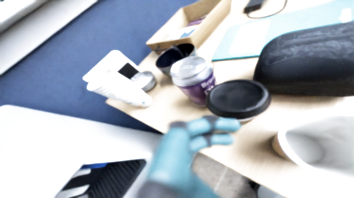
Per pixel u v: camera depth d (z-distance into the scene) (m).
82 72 0.441
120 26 0.475
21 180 0.160
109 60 0.342
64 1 0.336
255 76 0.163
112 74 0.212
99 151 0.260
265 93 0.101
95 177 0.382
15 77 0.332
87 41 0.417
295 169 0.136
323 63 0.111
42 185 0.182
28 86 0.356
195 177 0.062
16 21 0.289
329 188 0.119
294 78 0.131
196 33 0.319
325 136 0.122
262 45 0.251
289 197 0.127
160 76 0.383
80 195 0.366
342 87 0.121
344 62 0.103
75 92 0.449
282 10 0.295
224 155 0.176
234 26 0.336
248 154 0.164
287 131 0.141
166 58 0.312
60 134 0.262
